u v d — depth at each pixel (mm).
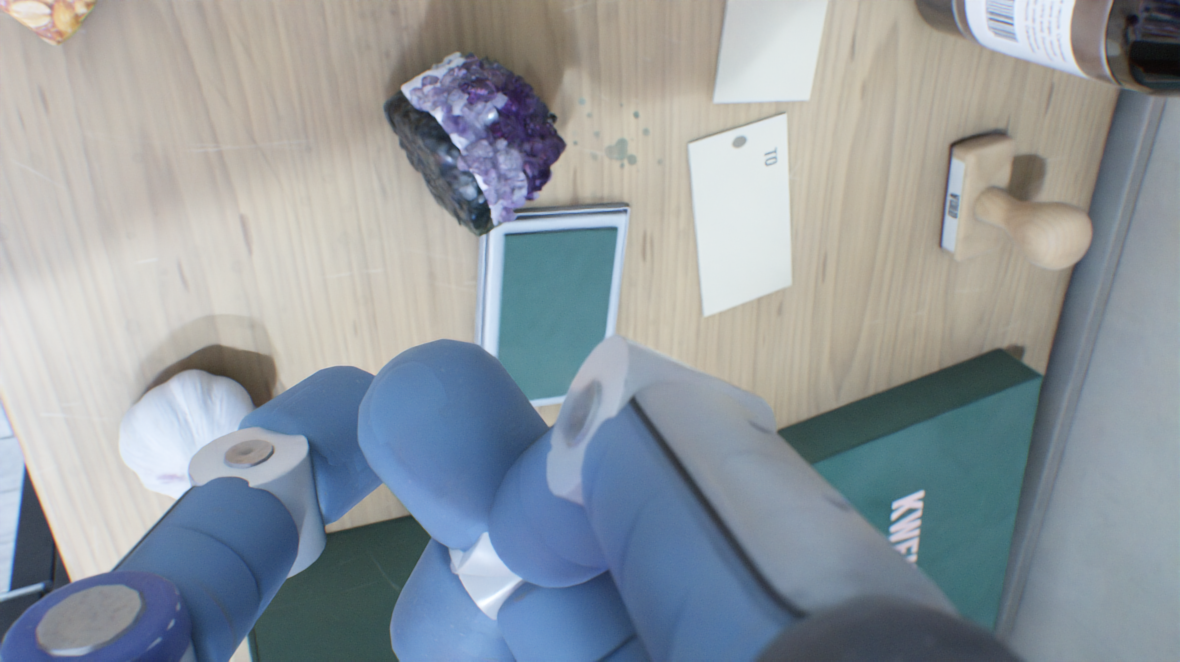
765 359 500
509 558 114
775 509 64
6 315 339
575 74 384
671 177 425
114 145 328
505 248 394
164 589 106
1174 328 535
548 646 117
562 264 408
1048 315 579
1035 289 563
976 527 591
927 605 53
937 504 563
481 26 360
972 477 565
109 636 98
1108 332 577
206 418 349
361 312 394
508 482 112
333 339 395
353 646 380
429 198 383
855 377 535
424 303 404
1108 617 623
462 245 399
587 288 419
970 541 596
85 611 102
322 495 136
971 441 548
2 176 319
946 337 550
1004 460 570
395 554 428
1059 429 630
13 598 947
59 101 315
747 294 472
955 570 604
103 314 353
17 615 928
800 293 489
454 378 114
